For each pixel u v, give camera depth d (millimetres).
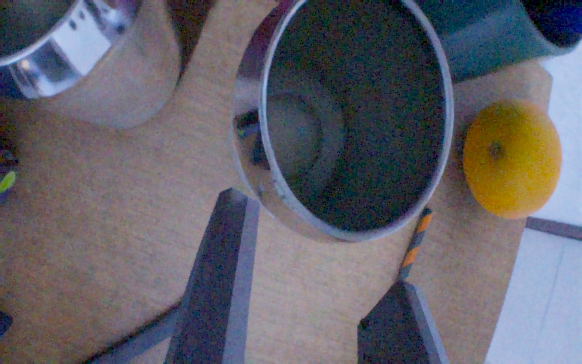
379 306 86
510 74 228
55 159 164
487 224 231
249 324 196
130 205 176
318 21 123
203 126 182
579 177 433
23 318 164
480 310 237
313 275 203
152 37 105
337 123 193
